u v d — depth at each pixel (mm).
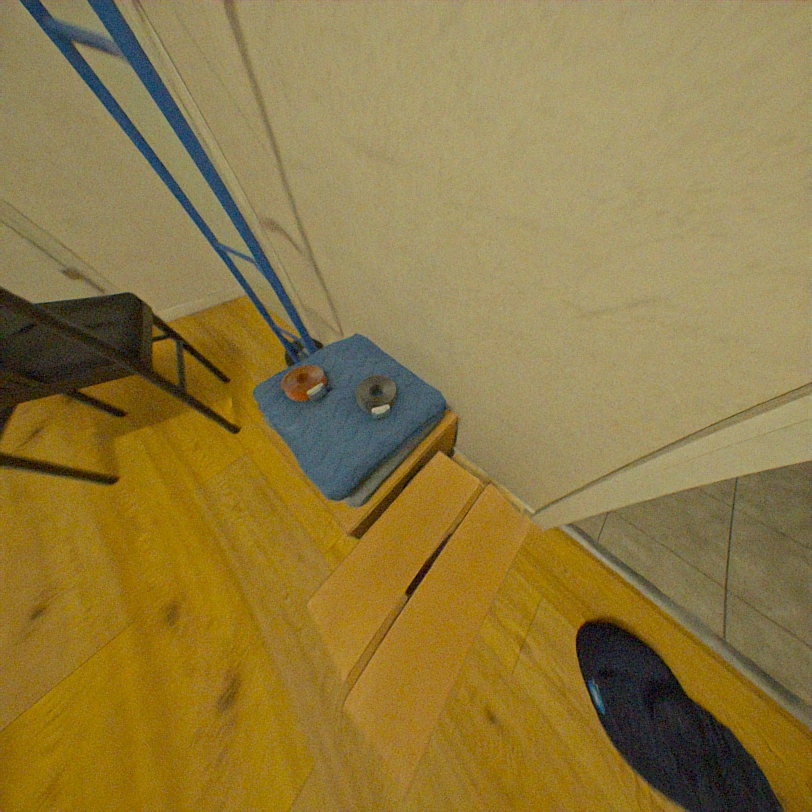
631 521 878
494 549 486
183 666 682
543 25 236
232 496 915
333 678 659
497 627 711
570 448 525
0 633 743
